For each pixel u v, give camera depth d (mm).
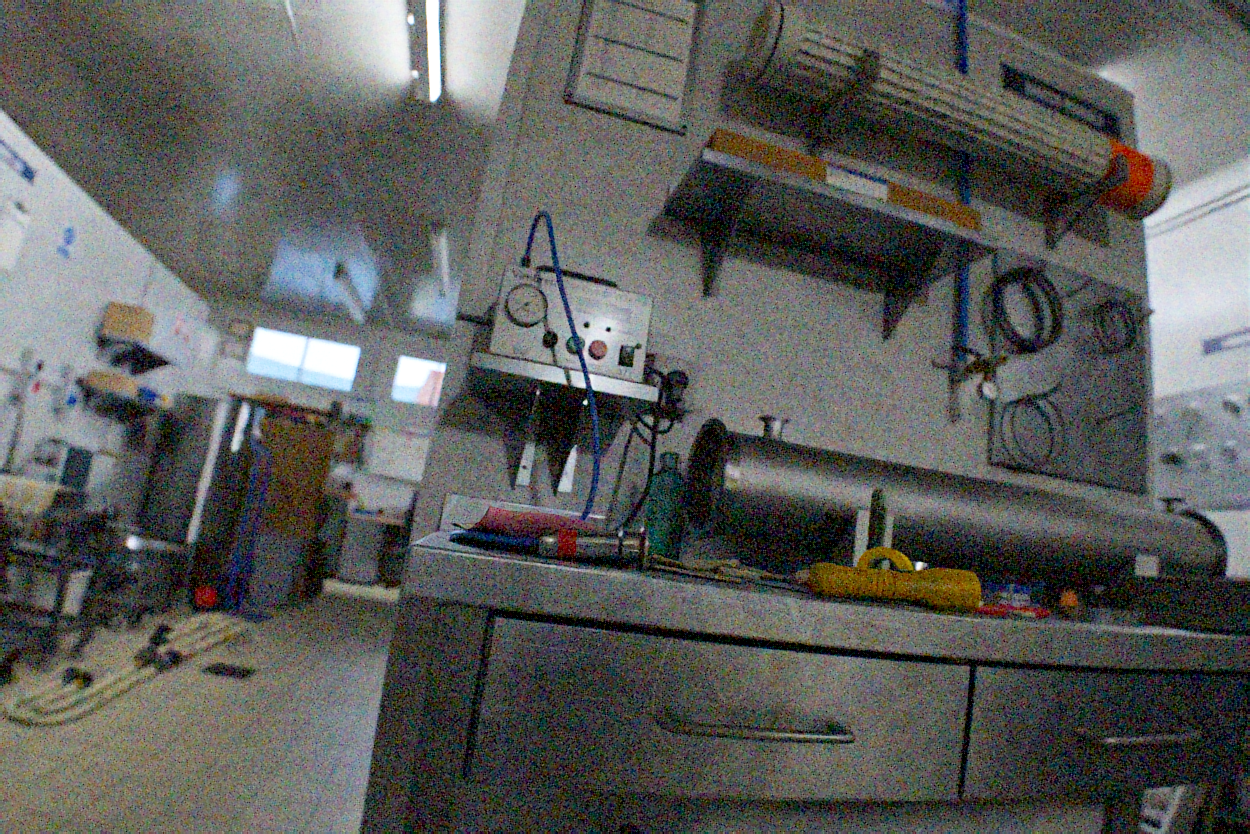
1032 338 1387
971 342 1362
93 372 3671
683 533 1125
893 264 1294
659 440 1162
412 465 8043
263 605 4756
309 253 5944
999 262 1397
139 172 4679
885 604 632
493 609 534
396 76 3305
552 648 521
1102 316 1403
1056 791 613
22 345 3024
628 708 528
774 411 1225
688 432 1178
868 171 1368
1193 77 2412
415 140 3889
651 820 1055
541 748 507
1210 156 2844
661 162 1251
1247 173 2788
